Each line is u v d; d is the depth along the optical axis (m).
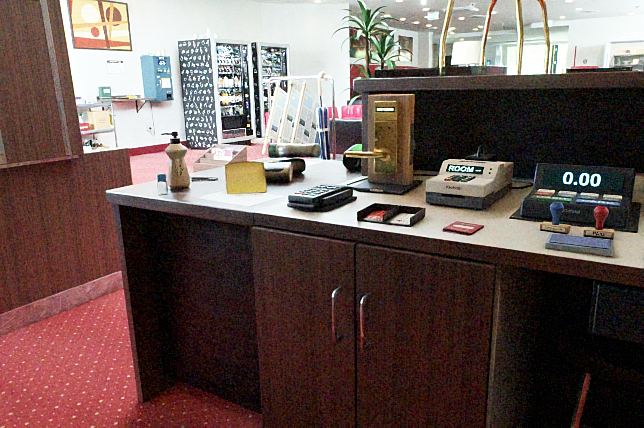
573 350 1.082
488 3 11.531
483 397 1.024
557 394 1.735
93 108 7.661
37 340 2.244
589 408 1.688
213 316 1.626
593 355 1.043
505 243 0.983
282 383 1.326
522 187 1.459
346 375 1.204
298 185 1.597
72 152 2.448
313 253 1.175
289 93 4.044
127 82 8.101
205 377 1.718
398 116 1.452
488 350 0.996
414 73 17.648
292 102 4.098
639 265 0.852
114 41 7.810
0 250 2.250
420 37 17.828
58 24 2.341
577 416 1.131
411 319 1.074
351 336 1.170
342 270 1.142
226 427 1.643
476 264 0.972
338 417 1.247
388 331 1.112
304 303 1.224
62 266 2.504
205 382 1.724
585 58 15.165
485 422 1.048
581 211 1.084
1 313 2.285
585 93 1.491
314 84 11.403
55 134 2.371
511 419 1.297
